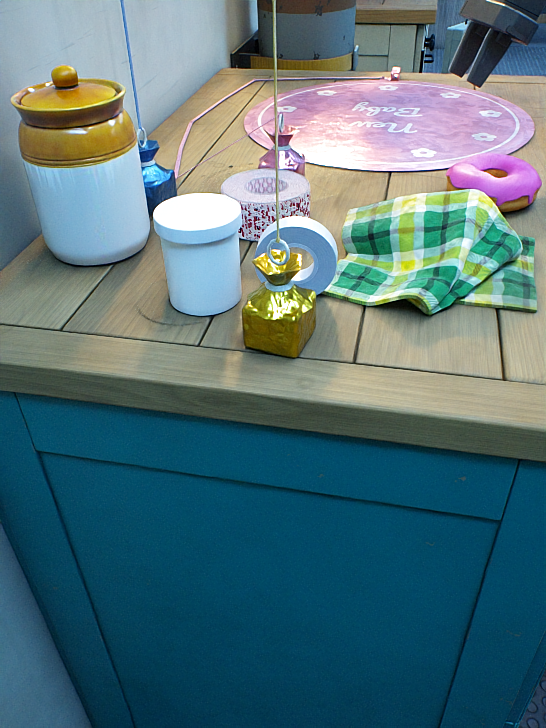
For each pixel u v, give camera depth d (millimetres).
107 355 520
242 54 1342
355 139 898
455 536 542
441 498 512
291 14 1253
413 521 542
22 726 786
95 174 577
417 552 565
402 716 752
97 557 686
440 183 777
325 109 1011
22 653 766
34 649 794
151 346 528
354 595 625
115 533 651
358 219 639
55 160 565
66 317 566
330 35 1279
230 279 551
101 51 791
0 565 700
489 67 773
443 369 494
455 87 1093
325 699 768
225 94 1106
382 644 668
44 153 564
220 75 1208
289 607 664
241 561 632
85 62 757
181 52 1047
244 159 859
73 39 726
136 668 830
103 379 505
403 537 557
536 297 558
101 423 547
